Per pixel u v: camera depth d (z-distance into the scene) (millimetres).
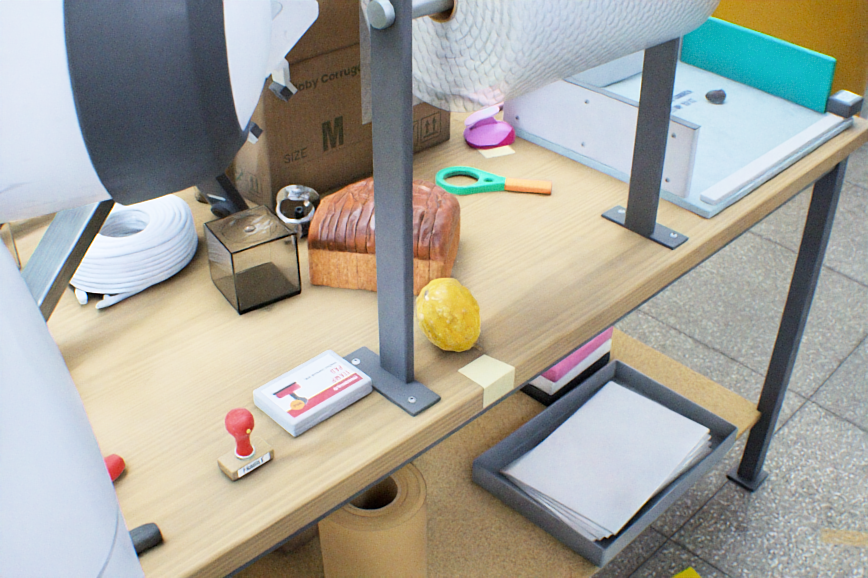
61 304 1019
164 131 232
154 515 768
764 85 1512
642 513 1621
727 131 1386
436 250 1006
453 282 935
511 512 1631
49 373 225
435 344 955
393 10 701
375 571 1155
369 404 892
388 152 780
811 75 1438
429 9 727
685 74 1577
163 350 954
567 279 1069
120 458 802
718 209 1196
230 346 962
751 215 1223
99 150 229
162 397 894
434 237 1005
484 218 1179
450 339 925
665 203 1219
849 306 2498
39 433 215
